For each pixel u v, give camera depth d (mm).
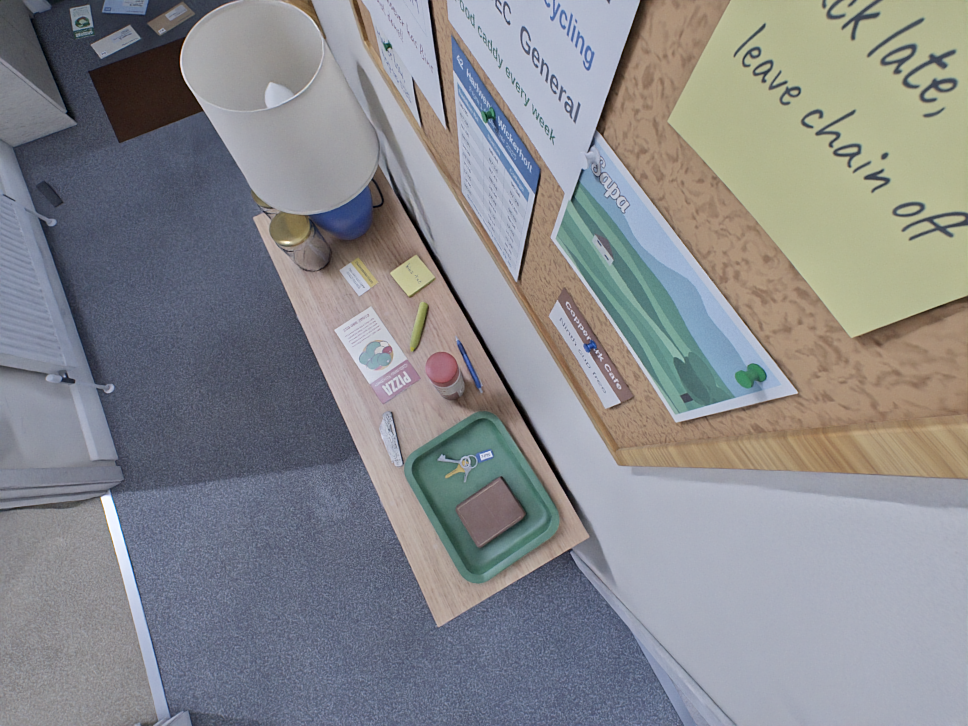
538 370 586
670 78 139
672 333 208
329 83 624
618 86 162
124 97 2110
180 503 1620
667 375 232
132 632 1515
